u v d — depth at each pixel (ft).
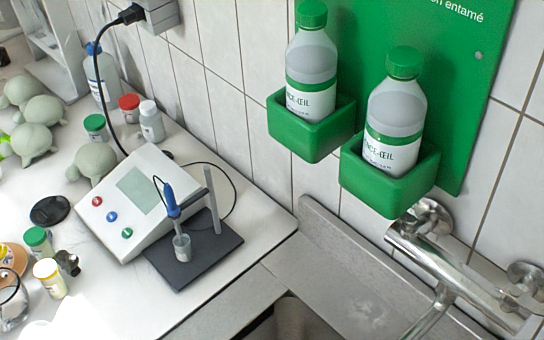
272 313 3.414
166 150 4.211
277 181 3.717
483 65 1.984
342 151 2.382
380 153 2.252
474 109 2.119
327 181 3.242
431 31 2.077
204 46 3.491
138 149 3.916
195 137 4.371
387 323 3.214
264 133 3.504
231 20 3.104
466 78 2.070
